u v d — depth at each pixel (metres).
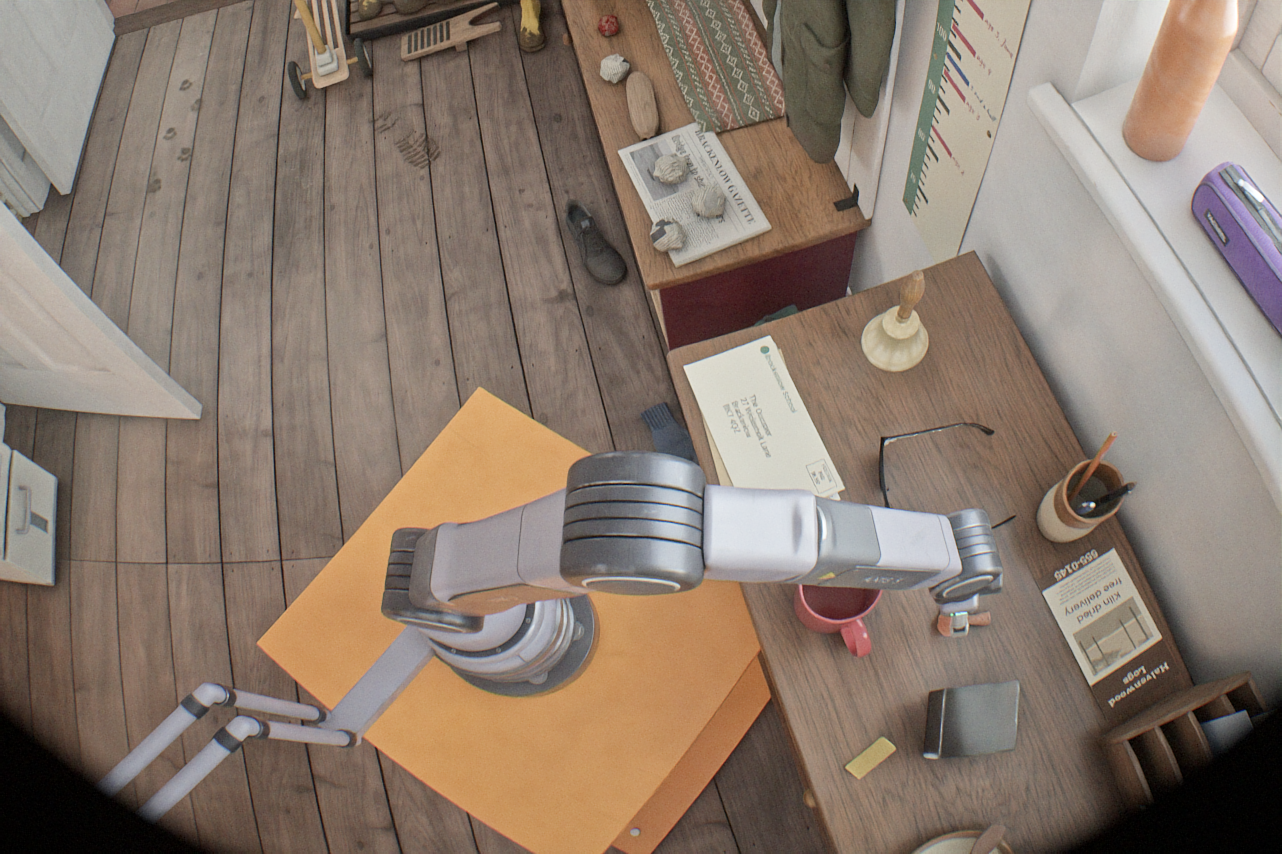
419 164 2.283
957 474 0.795
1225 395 0.522
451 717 0.750
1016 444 0.807
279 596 1.353
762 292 1.555
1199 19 0.605
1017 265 0.951
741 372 0.934
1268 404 0.498
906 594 0.697
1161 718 0.444
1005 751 0.524
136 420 1.677
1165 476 0.647
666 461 0.423
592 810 0.644
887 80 1.239
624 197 1.576
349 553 0.936
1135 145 0.715
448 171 2.258
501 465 1.041
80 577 1.317
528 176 2.221
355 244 2.090
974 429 0.833
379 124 2.415
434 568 0.536
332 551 1.446
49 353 1.490
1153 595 0.617
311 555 1.436
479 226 2.109
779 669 0.653
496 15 2.734
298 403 1.735
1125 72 0.780
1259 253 0.559
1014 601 0.661
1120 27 0.728
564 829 0.622
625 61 1.802
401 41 2.685
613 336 1.837
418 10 2.731
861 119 1.388
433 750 0.710
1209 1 0.596
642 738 0.723
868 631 0.671
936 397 0.874
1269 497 0.482
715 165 1.598
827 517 0.434
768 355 0.947
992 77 0.939
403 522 0.975
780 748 1.070
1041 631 0.625
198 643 1.238
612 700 0.768
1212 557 0.552
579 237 1.994
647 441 1.629
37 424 1.638
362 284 1.993
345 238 2.107
